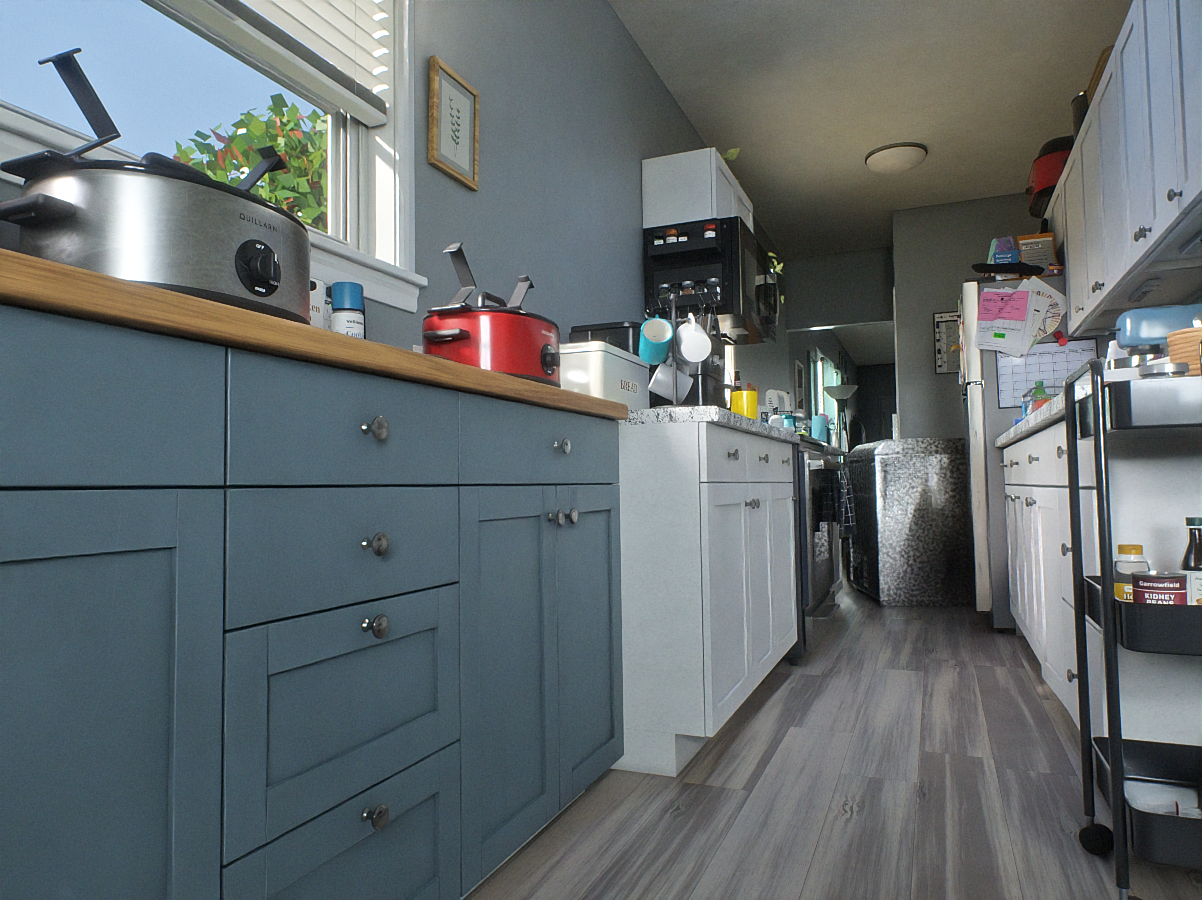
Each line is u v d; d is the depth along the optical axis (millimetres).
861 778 1951
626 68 3354
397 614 1108
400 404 1130
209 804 816
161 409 780
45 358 680
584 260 2874
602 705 1781
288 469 931
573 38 2851
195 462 814
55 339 689
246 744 862
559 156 2707
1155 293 2957
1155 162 2232
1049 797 1820
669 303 3317
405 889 1116
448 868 1200
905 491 4647
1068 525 1980
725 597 2139
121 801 737
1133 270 2549
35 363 673
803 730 2336
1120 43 2541
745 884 1443
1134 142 2446
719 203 3401
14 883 652
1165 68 2083
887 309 6526
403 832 1116
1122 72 2551
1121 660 1628
